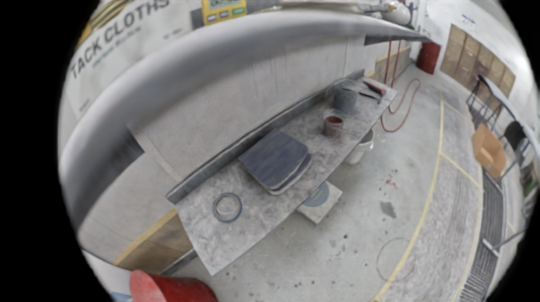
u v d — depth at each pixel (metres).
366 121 0.647
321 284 0.582
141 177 0.275
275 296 0.531
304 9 0.130
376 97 0.786
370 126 0.626
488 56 1.182
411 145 1.205
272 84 0.511
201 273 0.561
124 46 0.066
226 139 0.486
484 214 0.582
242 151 0.532
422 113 1.548
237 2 0.172
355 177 1.026
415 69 2.749
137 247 0.275
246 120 0.512
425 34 1.603
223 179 0.467
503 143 1.156
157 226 0.361
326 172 0.486
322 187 0.938
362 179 1.013
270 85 0.507
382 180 0.997
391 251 0.662
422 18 1.683
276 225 0.377
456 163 1.025
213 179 0.465
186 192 0.410
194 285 0.420
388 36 0.640
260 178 0.406
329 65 0.685
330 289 0.557
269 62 0.450
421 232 0.698
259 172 0.417
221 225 0.366
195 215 0.375
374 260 0.644
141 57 0.096
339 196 0.898
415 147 1.188
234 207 0.406
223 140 0.478
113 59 0.060
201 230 0.346
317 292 0.550
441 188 0.885
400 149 1.178
